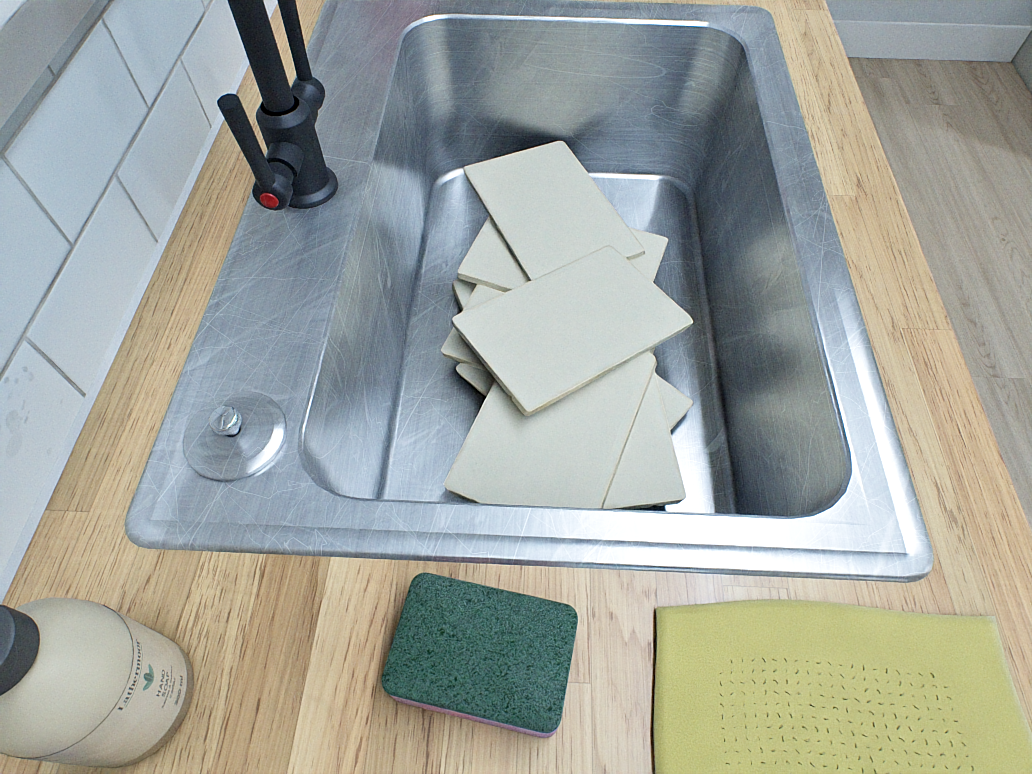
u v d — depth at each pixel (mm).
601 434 634
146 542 413
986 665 375
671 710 361
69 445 450
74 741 287
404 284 741
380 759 353
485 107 833
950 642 381
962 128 2107
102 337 484
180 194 581
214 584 402
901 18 2214
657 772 345
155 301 522
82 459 447
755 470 605
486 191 803
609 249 750
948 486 440
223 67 649
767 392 591
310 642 384
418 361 736
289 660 379
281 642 384
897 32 2239
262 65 483
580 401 650
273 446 444
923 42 2263
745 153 692
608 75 793
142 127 522
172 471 440
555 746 356
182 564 409
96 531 420
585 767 351
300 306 517
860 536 418
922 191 1947
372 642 385
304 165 548
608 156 882
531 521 422
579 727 361
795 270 551
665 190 889
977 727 358
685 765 347
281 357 490
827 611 390
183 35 576
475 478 613
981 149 2052
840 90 677
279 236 558
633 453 631
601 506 602
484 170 823
